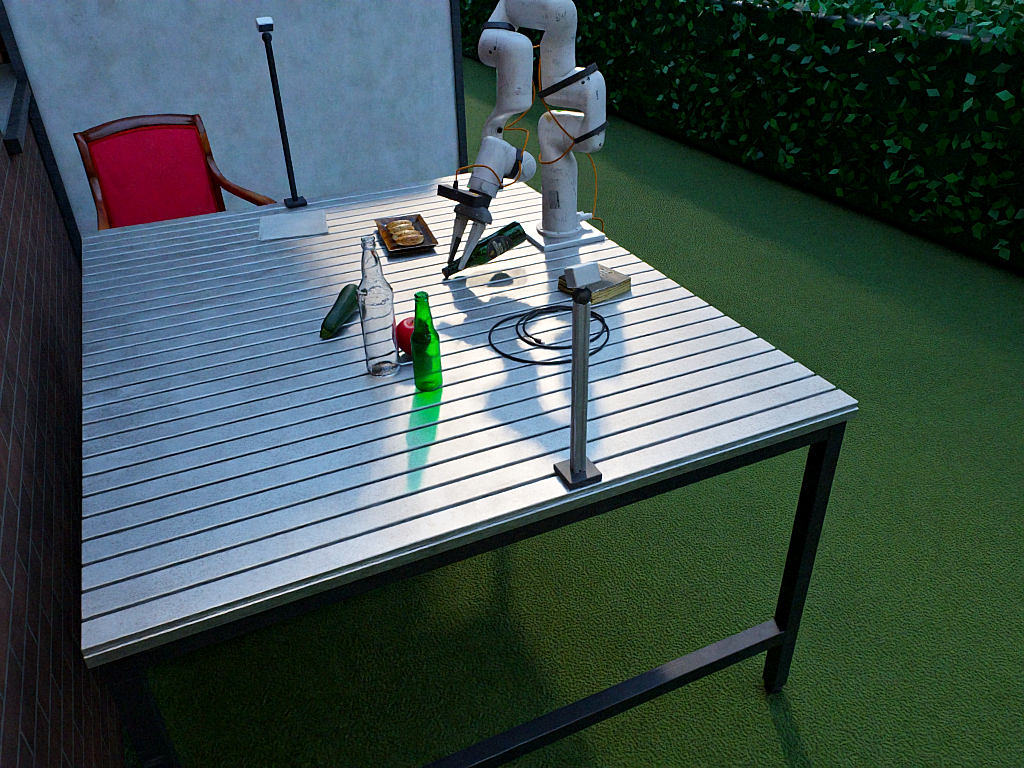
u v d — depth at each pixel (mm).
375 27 3720
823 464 1539
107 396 1553
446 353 1667
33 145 3208
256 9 3479
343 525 1223
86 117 3396
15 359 1777
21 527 1447
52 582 1566
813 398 1492
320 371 1616
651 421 1442
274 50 3583
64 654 1512
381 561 1174
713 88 5340
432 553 1208
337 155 3917
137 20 3315
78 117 3383
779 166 5014
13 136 2488
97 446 1413
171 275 2037
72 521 1920
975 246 3974
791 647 1822
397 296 1905
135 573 1148
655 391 1524
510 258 2086
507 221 2314
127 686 1101
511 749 1553
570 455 1298
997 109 3714
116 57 3343
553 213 2142
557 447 1380
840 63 4436
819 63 4566
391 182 4098
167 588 1121
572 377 1219
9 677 1166
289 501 1274
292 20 3559
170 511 1260
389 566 1184
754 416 1446
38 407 1884
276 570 1145
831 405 1471
